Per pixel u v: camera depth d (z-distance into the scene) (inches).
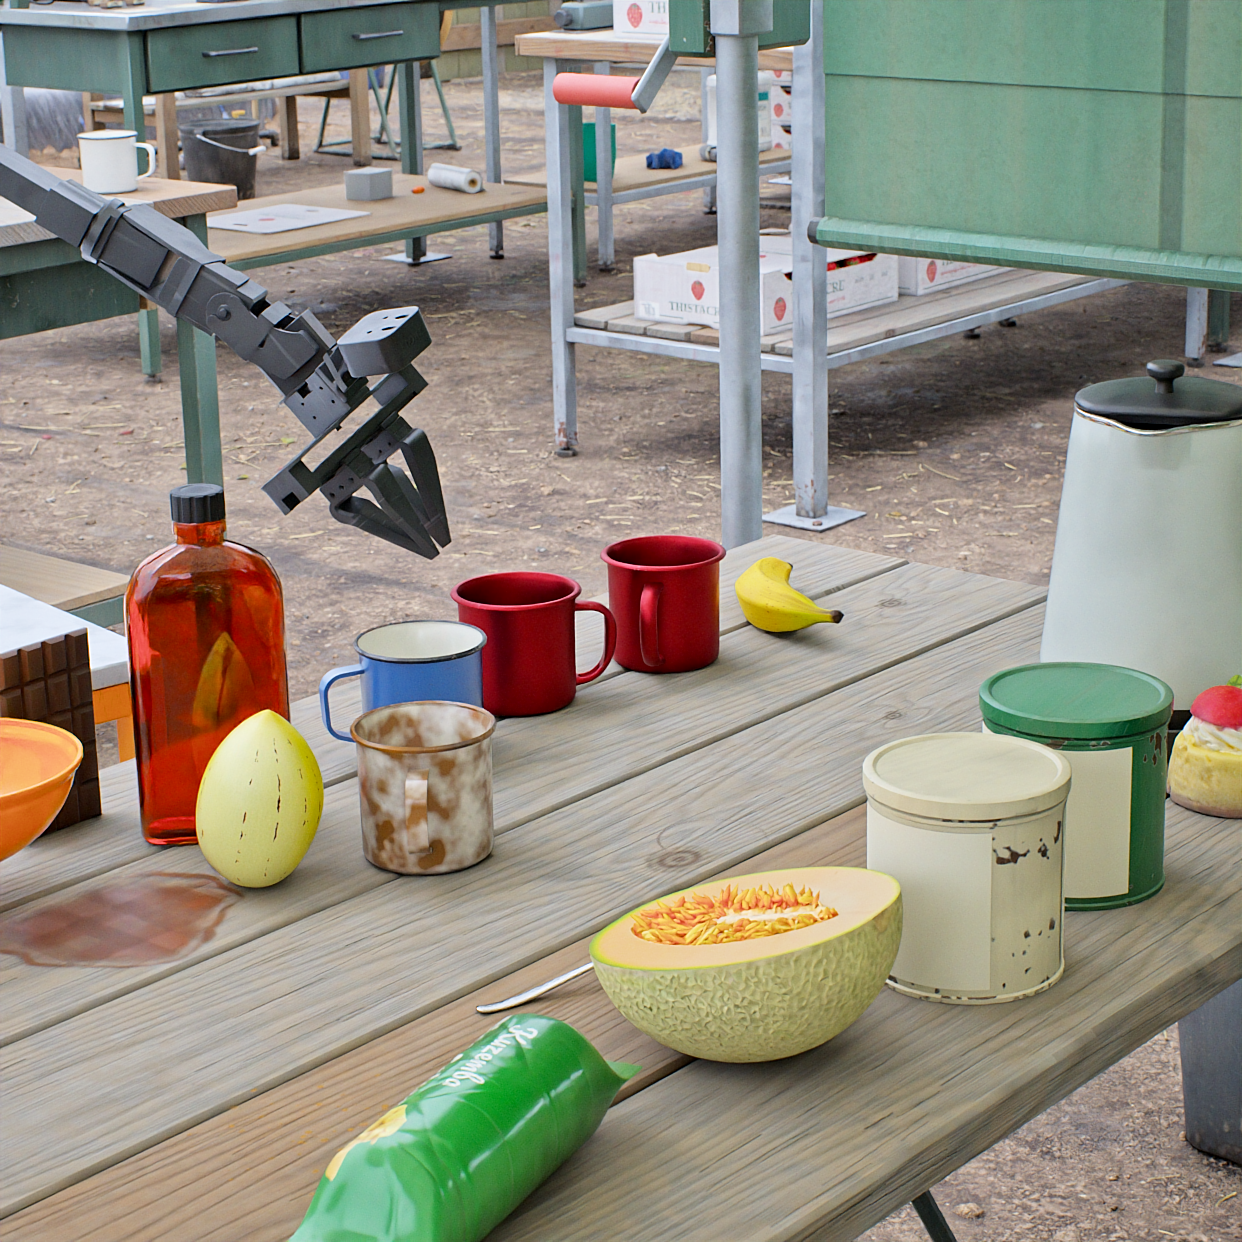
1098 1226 106.41
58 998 57.91
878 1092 52.85
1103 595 69.96
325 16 269.94
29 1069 54.72
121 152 155.63
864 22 94.40
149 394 257.63
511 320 288.49
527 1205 49.00
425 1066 54.41
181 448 235.93
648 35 213.37
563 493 217.82
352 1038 55.71
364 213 288.62
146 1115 52.69
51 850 66.03
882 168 95.38
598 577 194.80
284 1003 57.39
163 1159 50.98
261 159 418.58
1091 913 60.85
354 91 404.35
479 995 57.53
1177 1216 107.01
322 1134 51.77
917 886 56.19
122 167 155.87
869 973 52.35
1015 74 90.98
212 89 389.42
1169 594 69.24
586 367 264.53
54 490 222.67
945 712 74.08
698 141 426.23
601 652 79.92
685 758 71.11
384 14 275.87
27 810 59.93
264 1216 48.85
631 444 233.27
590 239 337.98
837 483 218.56
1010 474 220.19
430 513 75.09
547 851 65.17
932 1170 51.24
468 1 285.56
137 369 268.84
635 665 77.92
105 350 278.09
